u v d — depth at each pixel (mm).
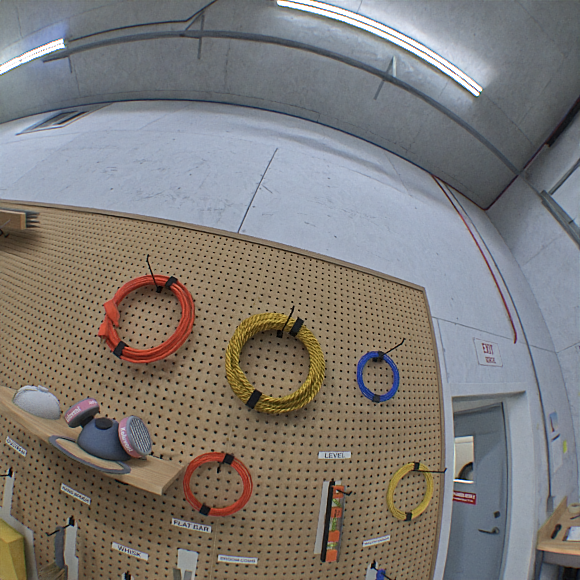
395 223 1240
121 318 546
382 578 261
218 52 1412
